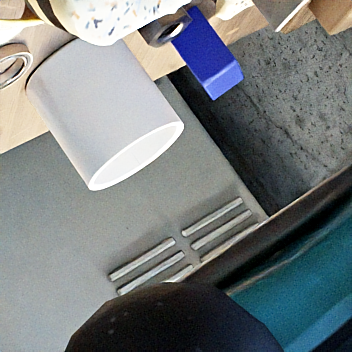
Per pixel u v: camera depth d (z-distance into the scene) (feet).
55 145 2.571
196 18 1.857
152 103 1.627
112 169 1.775
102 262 2.463
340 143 2.743
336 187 0.185
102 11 0.919
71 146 1.638
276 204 3.175
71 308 2.377
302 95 2.785
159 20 1.713
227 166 2.736
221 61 1.838
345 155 2.749
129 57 1.669
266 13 1.415
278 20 1.405
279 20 1.403
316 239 0.174
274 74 2.850
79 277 2.422
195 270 0.169
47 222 2.460
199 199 2.651
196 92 3.264
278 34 2.745
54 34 1.563
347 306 0.165
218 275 0.169
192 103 3.320
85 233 2.483
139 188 2.600
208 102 3.230
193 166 2.694
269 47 2.809
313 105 2.764
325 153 2.823
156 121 1.607
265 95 2.938
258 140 3.086
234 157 3.256
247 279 0.167
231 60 1.834
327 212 0.183
